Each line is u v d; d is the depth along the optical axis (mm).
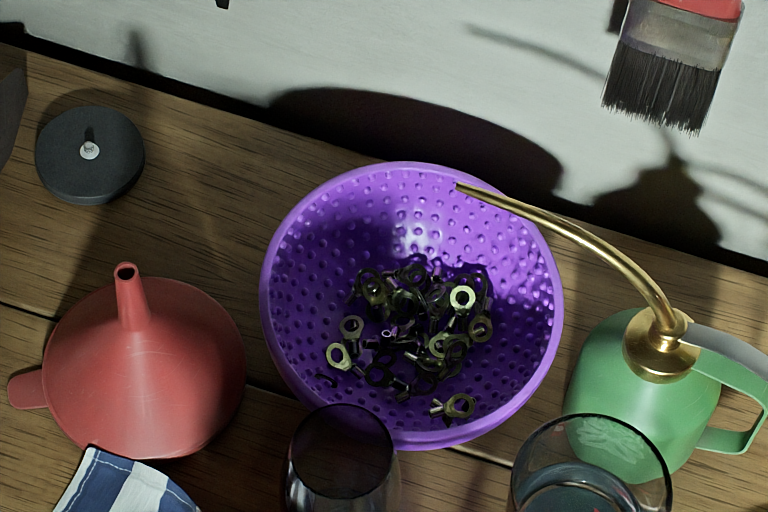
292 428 1014
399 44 1015
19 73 1084
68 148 1082
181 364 980
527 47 978
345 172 1003
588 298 1060
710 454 1018
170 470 1000
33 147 1091
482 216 1018
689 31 826
